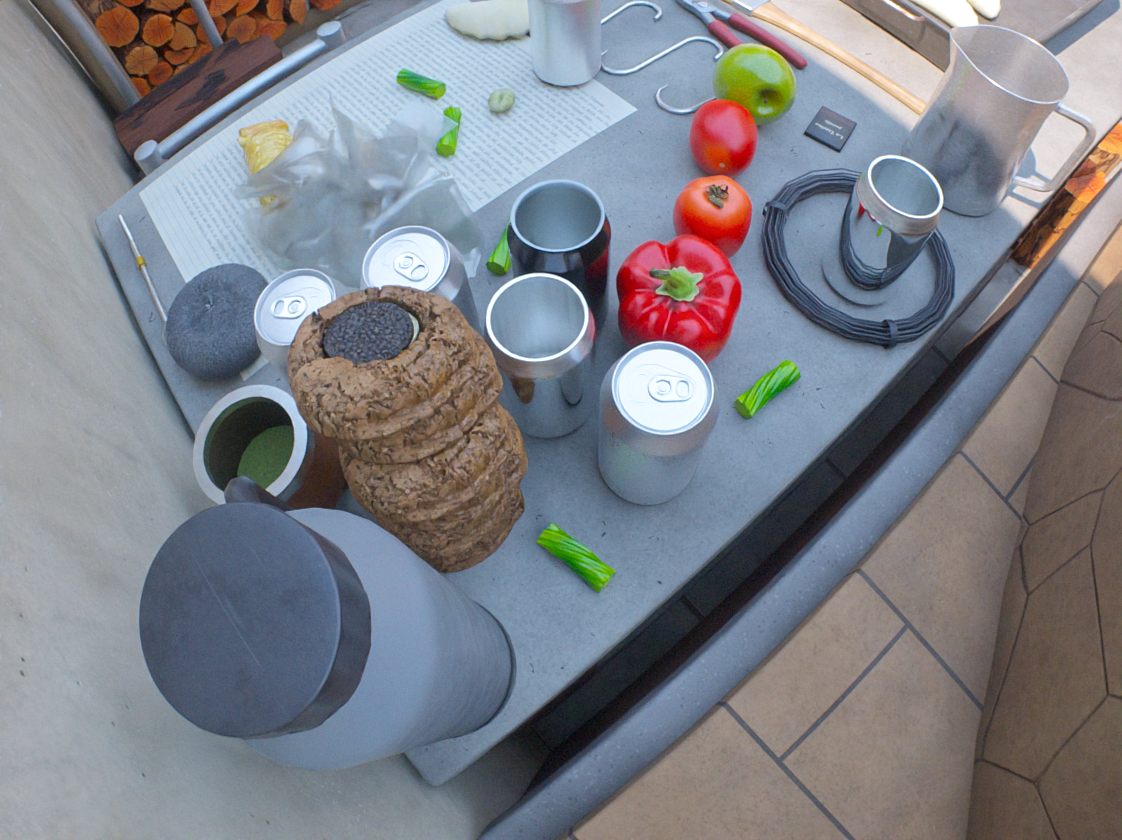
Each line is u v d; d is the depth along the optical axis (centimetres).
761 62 52.3
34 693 15.0
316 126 61.6
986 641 38.8
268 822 21.6
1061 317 47.5
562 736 118.2
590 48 57.4
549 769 71.0
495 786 59.7
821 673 39.0
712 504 46.3
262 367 51.7
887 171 45.3
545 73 60.1
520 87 62.0
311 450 38.9
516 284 40.1
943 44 59.2
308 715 16.2
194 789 19.0
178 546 17.0
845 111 60.0
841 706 38.1
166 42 163.1
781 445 47.7
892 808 35.4
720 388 49.4
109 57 133.2
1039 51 44.3
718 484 46.8
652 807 36.6
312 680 15.6
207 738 22.6
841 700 38.2
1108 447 34.1
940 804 35.1
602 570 43.4
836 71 62.4
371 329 31.5
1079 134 59.6
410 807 36.6
